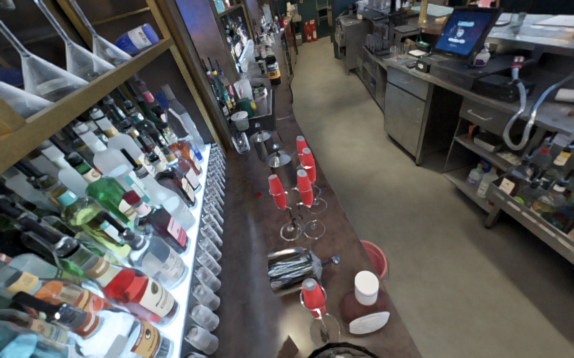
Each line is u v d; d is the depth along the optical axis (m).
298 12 7.521
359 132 3.025
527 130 1.175
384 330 0.537
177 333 0.542
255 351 0.560
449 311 1.363
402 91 2.188
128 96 1.023
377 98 3.442
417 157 2.271
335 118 3.452
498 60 1.564
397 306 1.439
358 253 0.694
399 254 1.685
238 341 0.584
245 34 3.636
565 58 1.385
